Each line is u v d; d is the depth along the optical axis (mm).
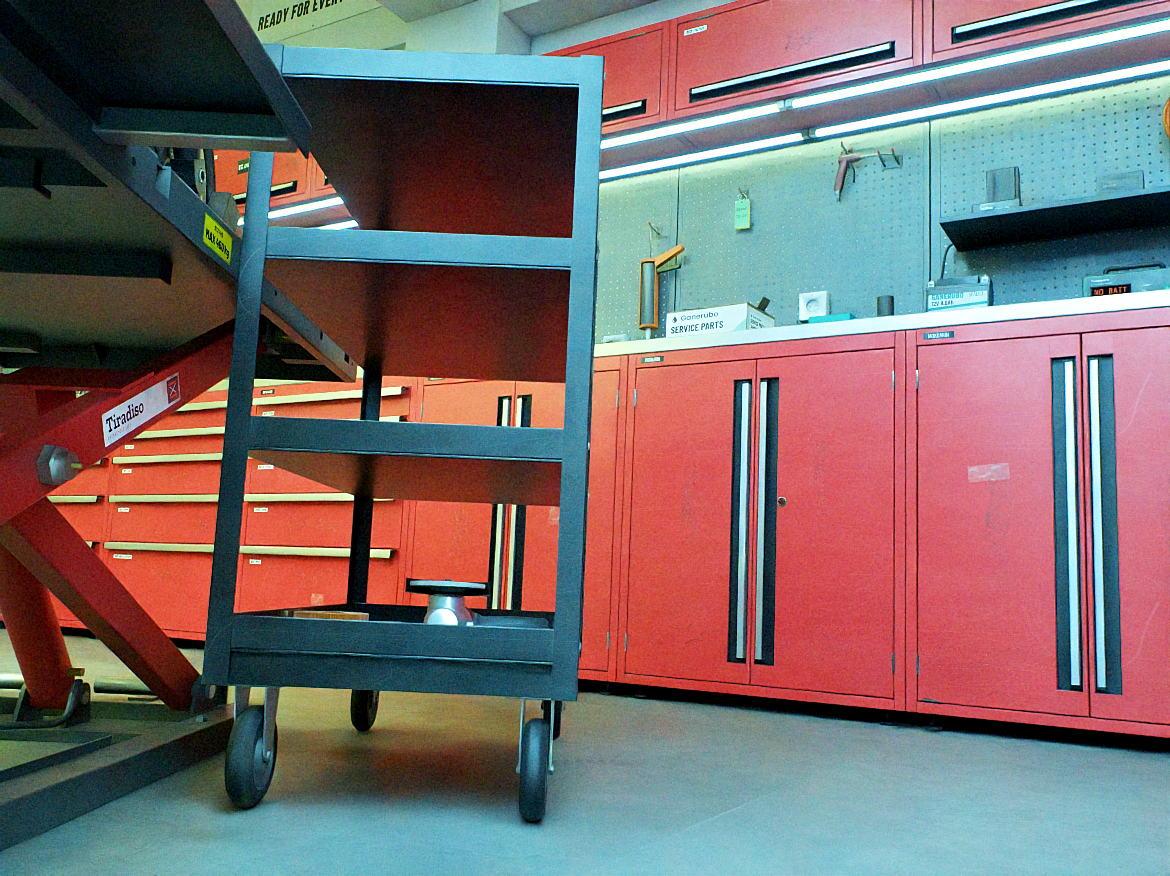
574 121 1443
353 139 1535
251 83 982
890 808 1442
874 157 3011
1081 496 2192
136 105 1040
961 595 2290
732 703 2682
